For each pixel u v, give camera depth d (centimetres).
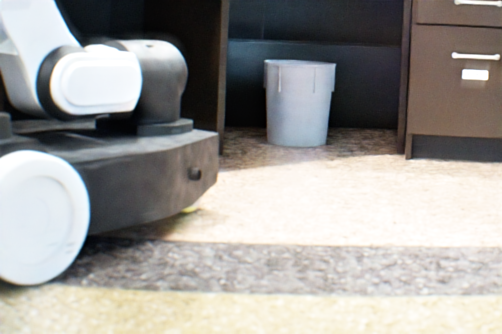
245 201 180.2
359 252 145.3
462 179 220.6
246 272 129.3
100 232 145.1
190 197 155.0
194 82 248.2
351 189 200.4
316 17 312.0
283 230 157.4
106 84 147.1
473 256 146.1
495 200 195.2
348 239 153.8
